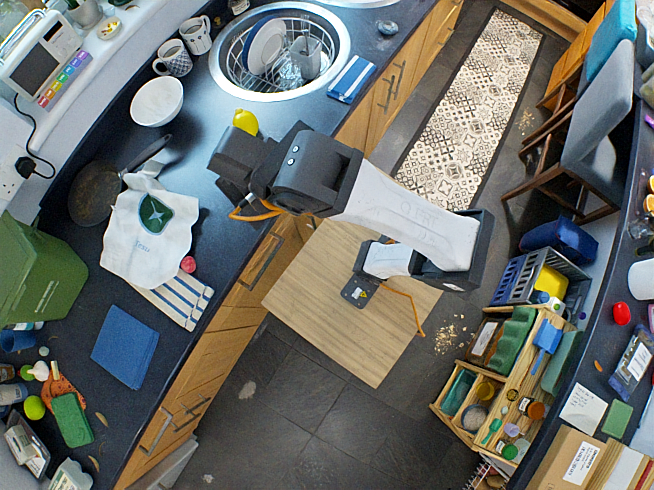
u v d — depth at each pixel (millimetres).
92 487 599
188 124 839
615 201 1133
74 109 683
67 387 663
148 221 765
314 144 317
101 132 796
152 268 718
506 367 1068
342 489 1390
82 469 611
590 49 1186
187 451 1246
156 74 866
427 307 794
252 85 1049
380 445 1448
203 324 718
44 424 635
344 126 957
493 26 2081
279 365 1546
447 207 1732
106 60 663
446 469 1408
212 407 1489
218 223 772
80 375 676
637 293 709
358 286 797
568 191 1765
